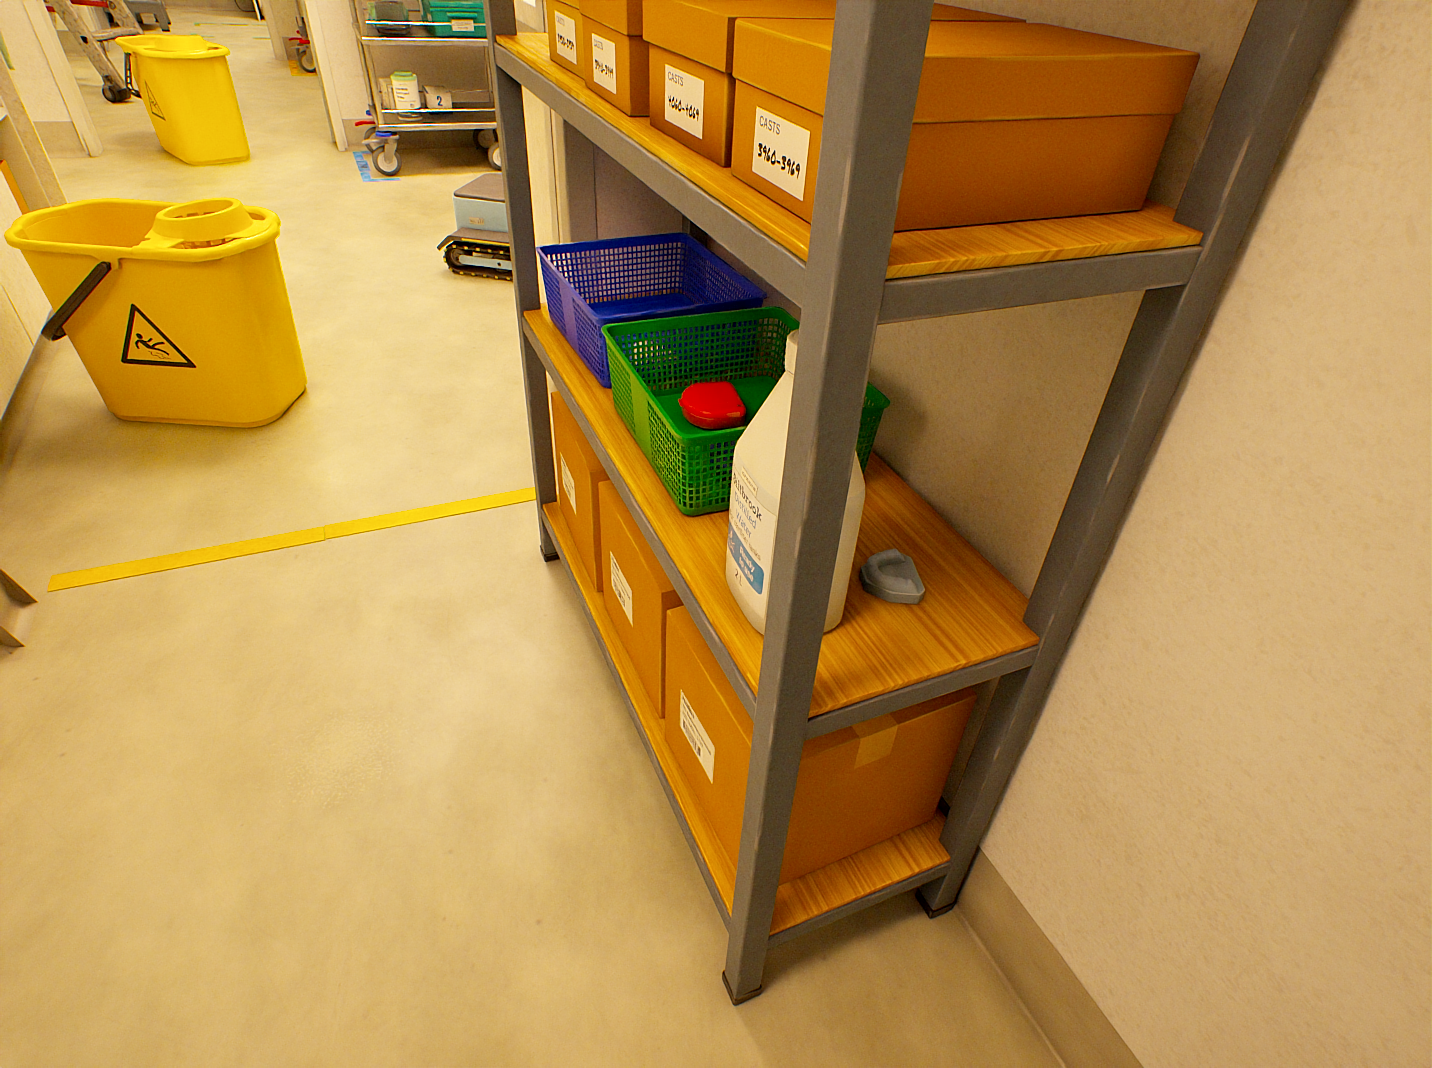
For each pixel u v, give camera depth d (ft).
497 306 8.711
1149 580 2.357
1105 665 2.582
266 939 3.423
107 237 6.454
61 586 4.999
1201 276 1.885
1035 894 3.164
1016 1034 3.294
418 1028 3.189
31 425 6.384
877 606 2.686
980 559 2.914
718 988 3.370
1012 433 2.746
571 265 4.254
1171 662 2.346
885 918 3.646
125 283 5.769
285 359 6.646
